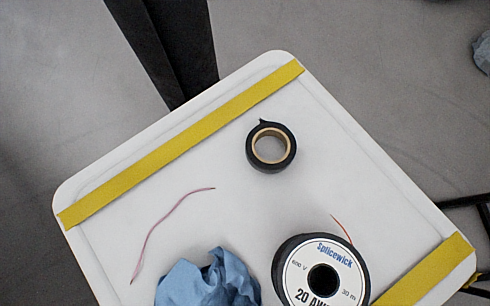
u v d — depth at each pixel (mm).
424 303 272
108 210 315
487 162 1173
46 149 1267
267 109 345
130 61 1393
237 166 325
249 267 292
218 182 320
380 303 273
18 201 1199
